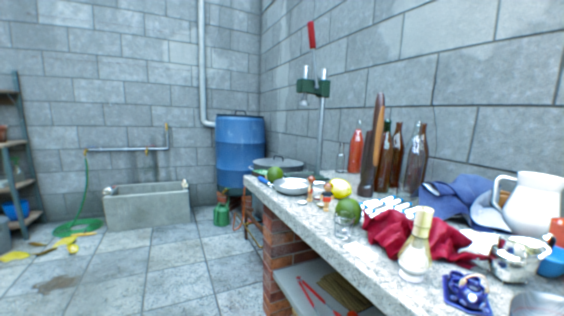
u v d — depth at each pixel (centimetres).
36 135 195.5
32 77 184.1
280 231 113.5
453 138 91.7
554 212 55.4
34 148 197.0
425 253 39.7
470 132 85.8
